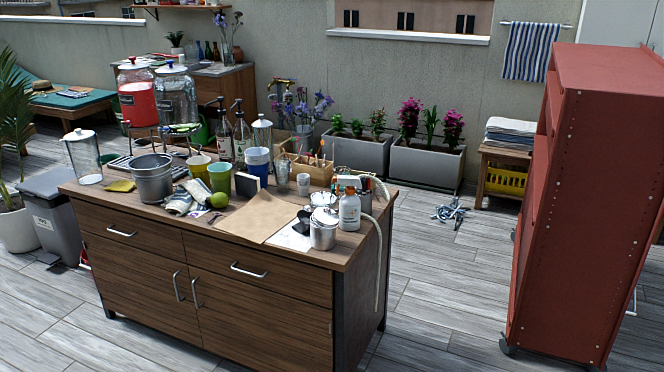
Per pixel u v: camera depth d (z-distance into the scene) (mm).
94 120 5085
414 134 3495
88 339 2092
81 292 2398
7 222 2586
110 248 1911
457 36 3218
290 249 1447
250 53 3943
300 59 3762
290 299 1556
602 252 1628
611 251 1614
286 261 1487
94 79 4929
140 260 1850
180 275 1774
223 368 1944
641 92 1389
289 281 1521
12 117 2425
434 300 2330
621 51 2048
